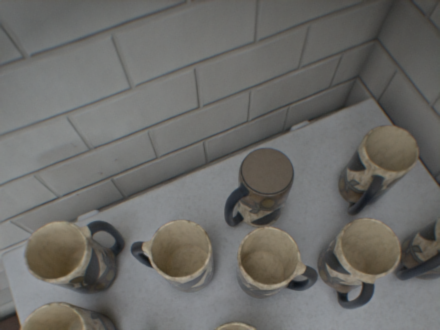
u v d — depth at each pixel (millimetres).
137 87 397
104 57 344
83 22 304
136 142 483
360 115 535
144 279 451
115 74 367
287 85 526
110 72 362
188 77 419
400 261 457
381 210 485
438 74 451
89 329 337
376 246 404
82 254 452
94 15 303
